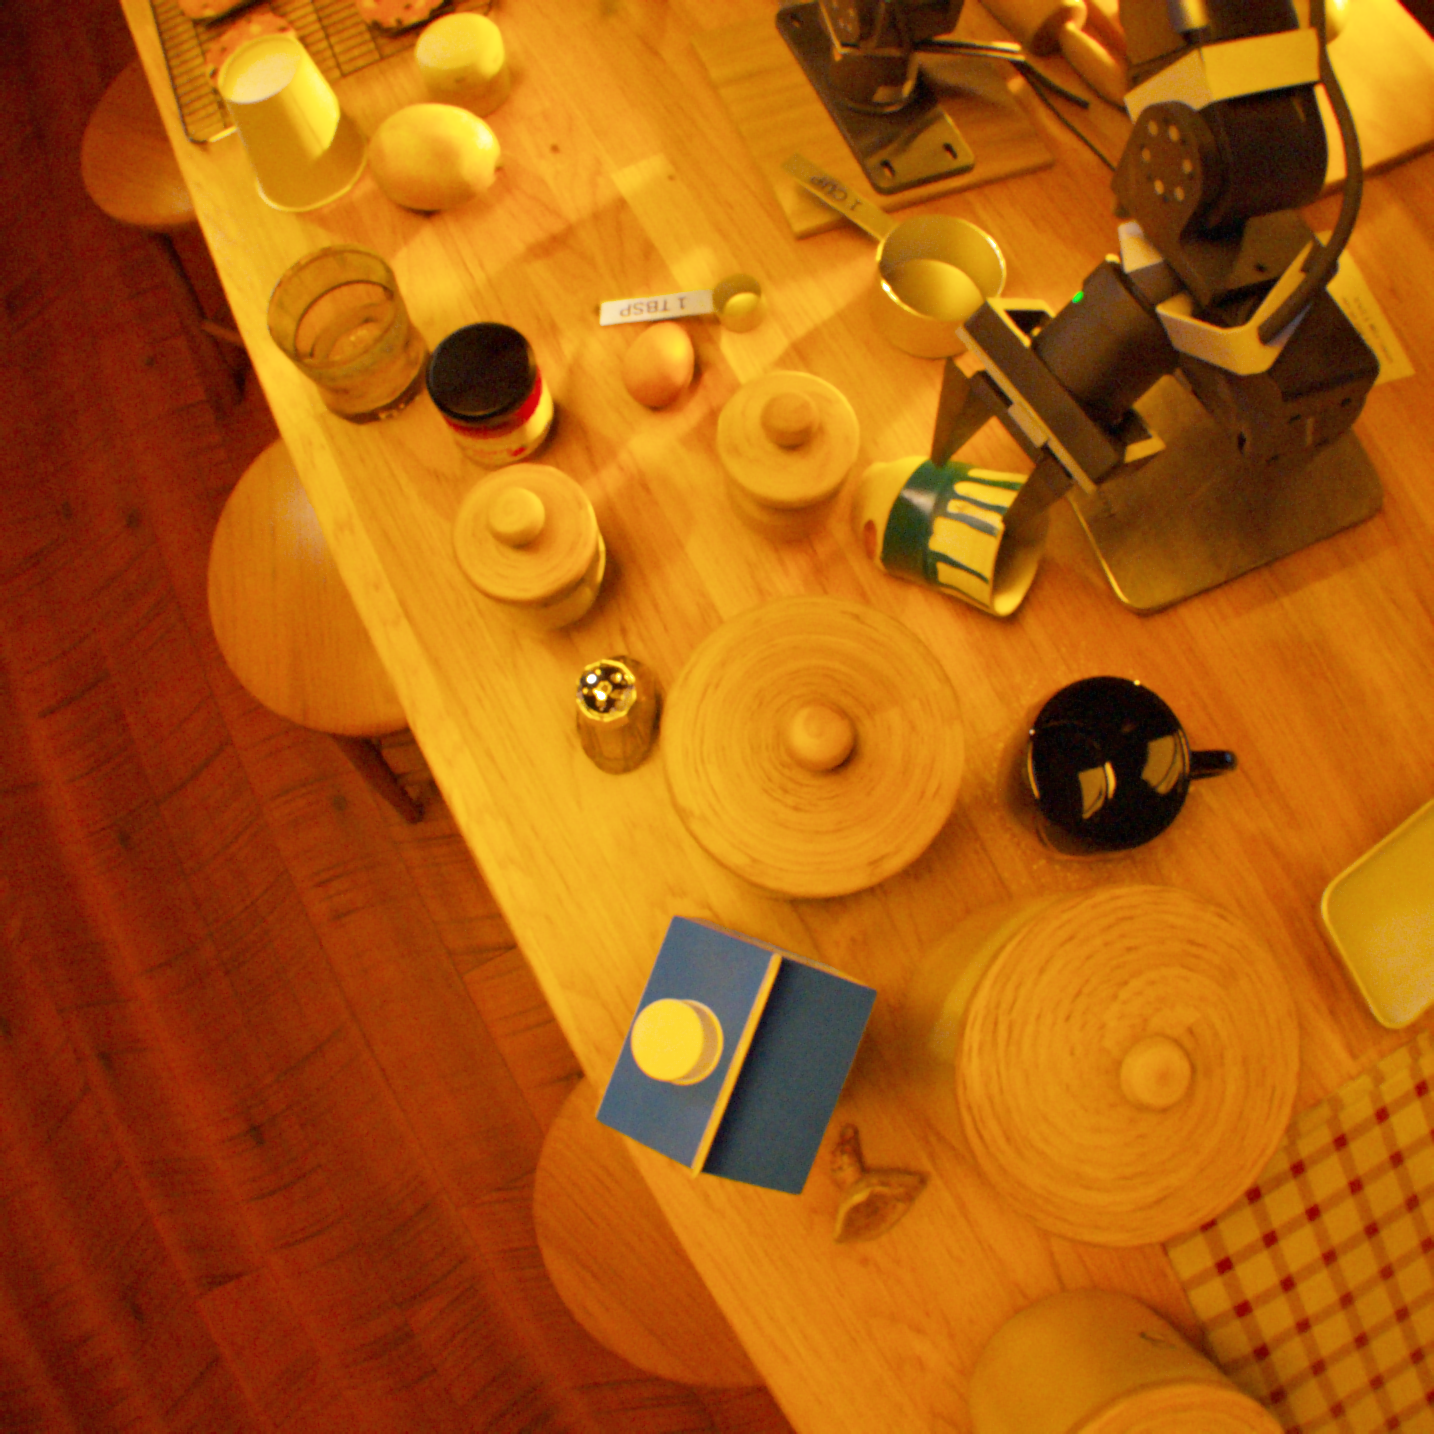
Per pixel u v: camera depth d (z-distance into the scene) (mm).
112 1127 1451
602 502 677
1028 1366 513
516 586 574
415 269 710
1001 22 762
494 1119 1470
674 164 728
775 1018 382
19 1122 1446
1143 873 634
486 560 577
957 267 709
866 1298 584
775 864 473
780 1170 382
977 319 496
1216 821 641
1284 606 668
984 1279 586
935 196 719
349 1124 1463
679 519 675
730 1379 833
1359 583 672
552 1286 1423
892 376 696
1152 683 657
